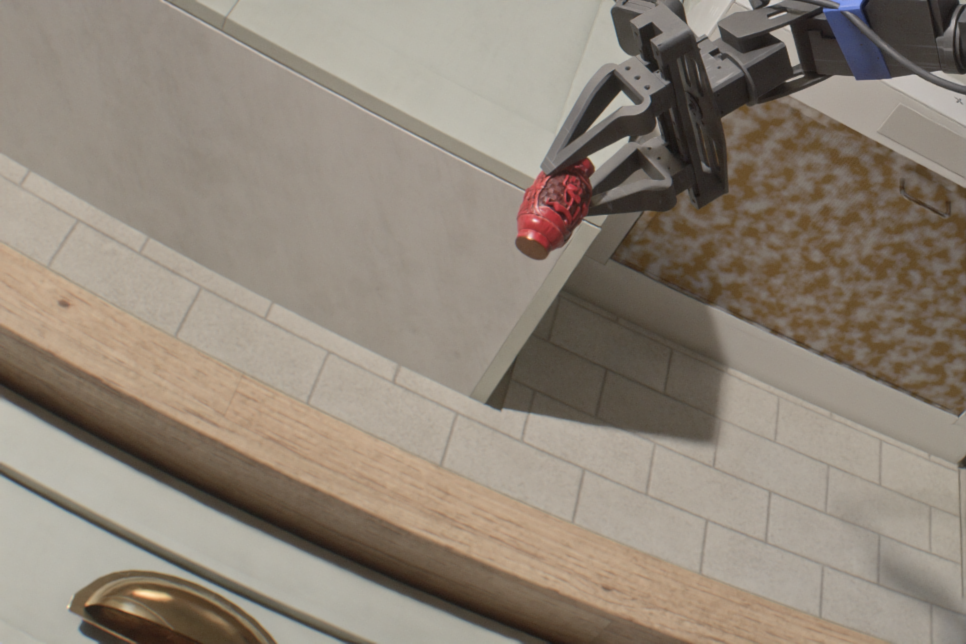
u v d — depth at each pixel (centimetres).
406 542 53.8
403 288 125.1
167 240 122.8
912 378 161.1
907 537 155.4
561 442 136.9
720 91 85.7
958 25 84.5
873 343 157.7
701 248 149.6
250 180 117.8
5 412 48.3
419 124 113.6
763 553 141.3
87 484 48.7
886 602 145.7
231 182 118.0
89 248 117.0
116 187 119.0
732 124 139.6
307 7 114.5
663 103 81.7
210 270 124.9
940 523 160.3
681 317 155.3
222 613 46.6
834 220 146.8
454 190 117.7
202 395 51.6
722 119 139.0
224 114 113.4
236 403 52.4
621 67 82.6
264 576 51.1
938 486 165.2
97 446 50.3
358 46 115.1
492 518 56.3
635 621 56.6
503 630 56.4
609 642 57.8
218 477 52.1
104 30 108.3
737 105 87.4
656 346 155.6
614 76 82.9
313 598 51.8
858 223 147.0
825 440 160.1
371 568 55.3
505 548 55.5
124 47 109.3
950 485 166.5
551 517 58.3
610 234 148.1
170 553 49.2
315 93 111.8
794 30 89.3
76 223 117.9
